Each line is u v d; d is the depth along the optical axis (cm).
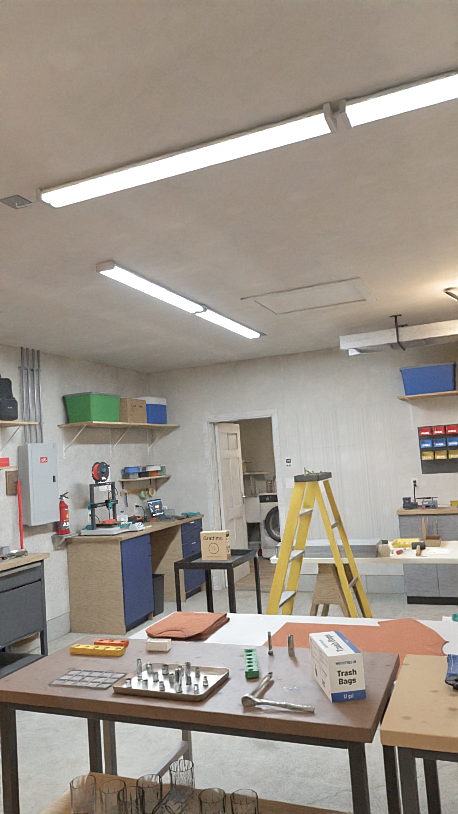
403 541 488.6
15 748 191.1
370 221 304.2
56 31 156.4
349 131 216.2
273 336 585.3
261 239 318.6
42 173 230.7
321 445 675.3
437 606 576.6
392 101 190.4
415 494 633.9
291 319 516.0
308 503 427.2
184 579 669.8
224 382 724.9
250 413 708.6
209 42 164.6
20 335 502.9
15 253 313.2
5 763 189.1
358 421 660.7
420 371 601.9
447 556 416.5
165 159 220.4
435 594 577.1
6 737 189.4
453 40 171.0
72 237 297.0
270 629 265.2
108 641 223.1
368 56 175.4
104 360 651.5
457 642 230.5
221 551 443.4
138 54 167.4
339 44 169.3
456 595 569.8
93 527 580.7
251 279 389.9
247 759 312.5
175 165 221.6
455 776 282.8
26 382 555.3
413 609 572.2
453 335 552.9
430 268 394.1
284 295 435.1
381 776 287.4
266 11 154.6
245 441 1004.8
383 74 184.4
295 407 689.2
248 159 231.4
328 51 171.9
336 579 447.4
